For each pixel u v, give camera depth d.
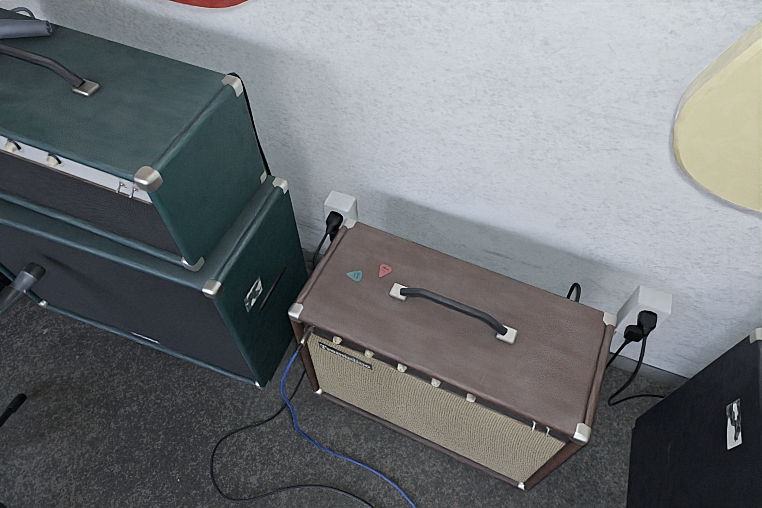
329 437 1.283
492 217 1.113
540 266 1.182
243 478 1.231
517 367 0.908
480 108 0.904
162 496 1.210
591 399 0.877
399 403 1.133
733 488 0.806
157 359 1.397
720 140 0.611
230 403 1.330
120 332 1.407
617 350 1.223
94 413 1.317
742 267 0.966
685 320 1.142
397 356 0.919
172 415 1.314
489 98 0.881
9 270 1.323
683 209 0.912
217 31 0.993
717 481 0.853
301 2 0.873
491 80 0.852
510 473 1.176
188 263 0.904
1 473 1.240
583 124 0.853
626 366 1.363
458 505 1.200
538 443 0.966
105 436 1.286
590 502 1.205
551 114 0.860
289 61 0.983
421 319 0.959
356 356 1.024
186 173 0.804
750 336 0.878
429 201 1.149
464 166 1.026
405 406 1.132
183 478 1.231
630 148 0.856
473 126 0.940
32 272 1.093
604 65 0.764
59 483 1.227
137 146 0.767
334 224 1.221
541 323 0.956
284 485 1.222
